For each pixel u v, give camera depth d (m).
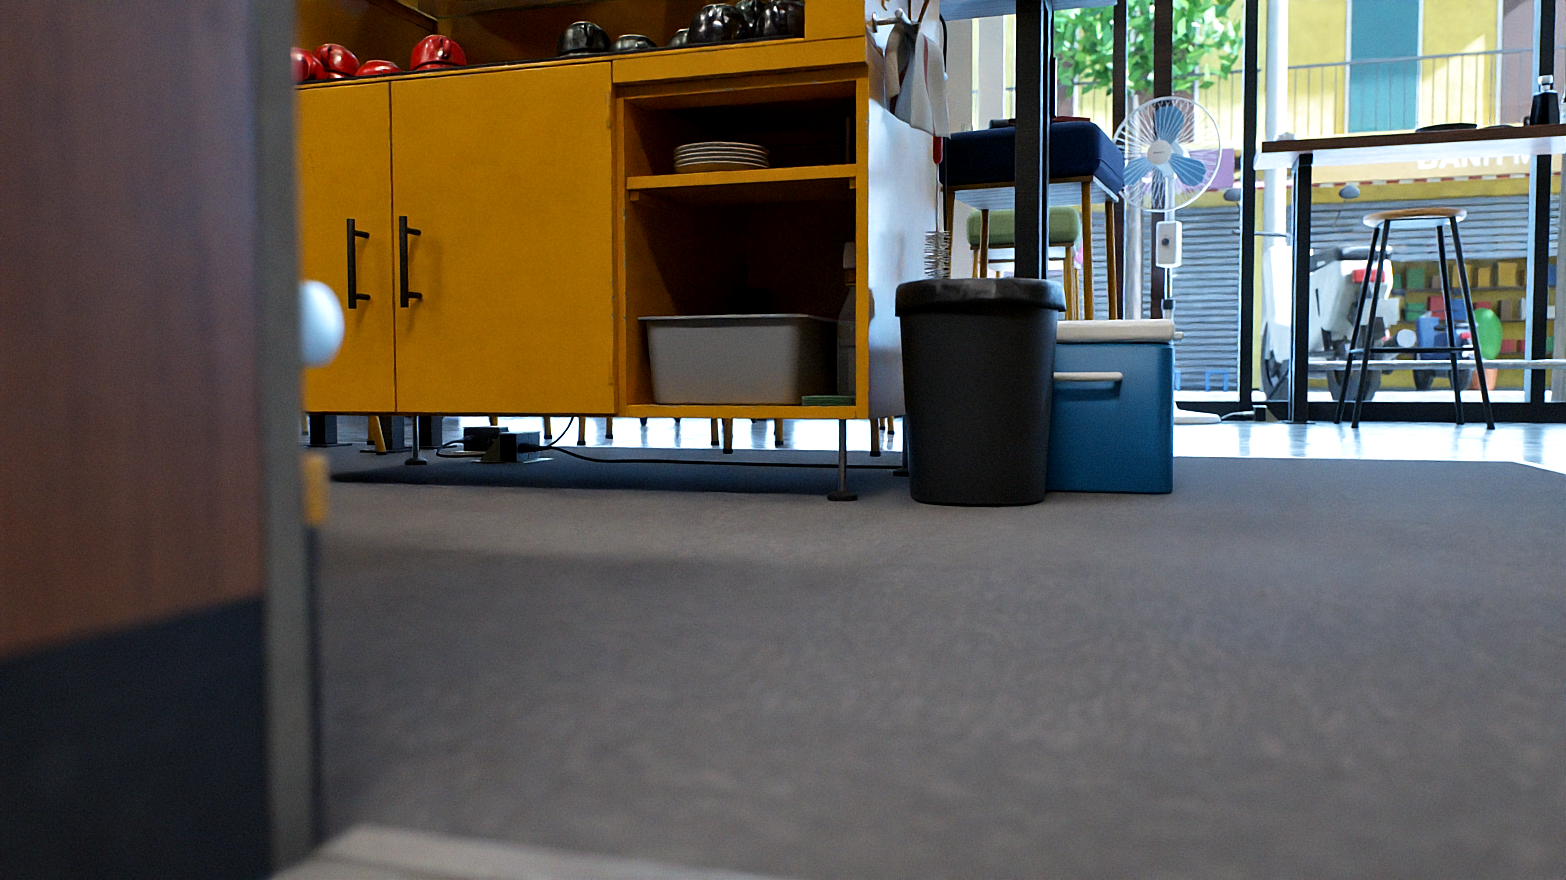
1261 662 0.717
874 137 1.639
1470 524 1.389
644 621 0.844
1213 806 0.476
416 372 1.816
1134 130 4.630
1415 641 0.773
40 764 0.323
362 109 1.824
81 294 0.333
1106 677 0.682
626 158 1.724
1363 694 0.644
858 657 0.733
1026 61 2.345
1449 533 1.309
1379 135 4.256
